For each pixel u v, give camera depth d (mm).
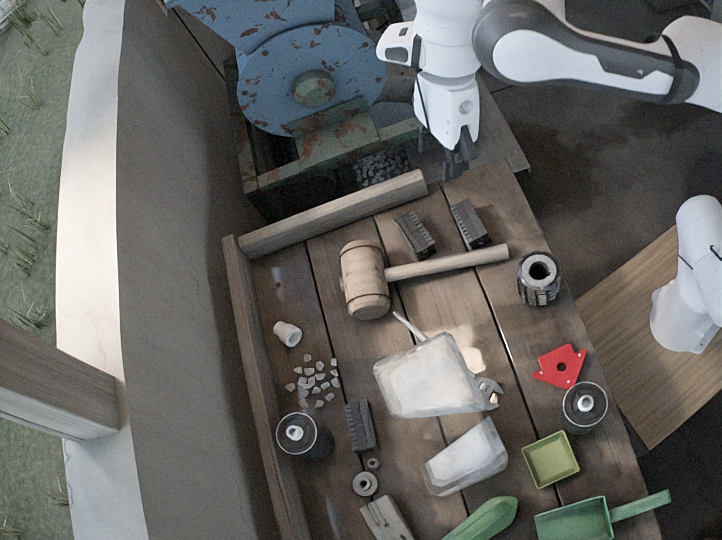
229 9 1095
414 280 1245
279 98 1352
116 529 709
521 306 1157
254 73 1265
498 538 968
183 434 919
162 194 1200
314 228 1328
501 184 1290
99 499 736
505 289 1182
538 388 1075
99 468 758
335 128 1452
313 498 1094
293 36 1204
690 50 534
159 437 841
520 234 1226
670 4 2296
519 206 1255
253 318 1245
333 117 1444
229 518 944
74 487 756
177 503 806
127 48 1239
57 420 691
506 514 925
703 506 1465
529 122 2249
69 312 900
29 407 635
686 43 537
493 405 1075
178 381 978
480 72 2427
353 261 1202
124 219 992
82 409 709
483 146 1805
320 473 1114
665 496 861
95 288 905
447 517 1012
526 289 1104
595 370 1058
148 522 715
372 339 1212
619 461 967
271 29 1186
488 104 1872
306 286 1308
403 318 1174
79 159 1063
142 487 740
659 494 870
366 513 1010
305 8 1157
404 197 1313
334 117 1444
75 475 764
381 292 1175
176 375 980
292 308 1293
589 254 1947
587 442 1002
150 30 1438
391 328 1212
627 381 1180
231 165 1819
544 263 1099
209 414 1047
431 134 855
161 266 1079
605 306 1268
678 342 1145
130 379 835
